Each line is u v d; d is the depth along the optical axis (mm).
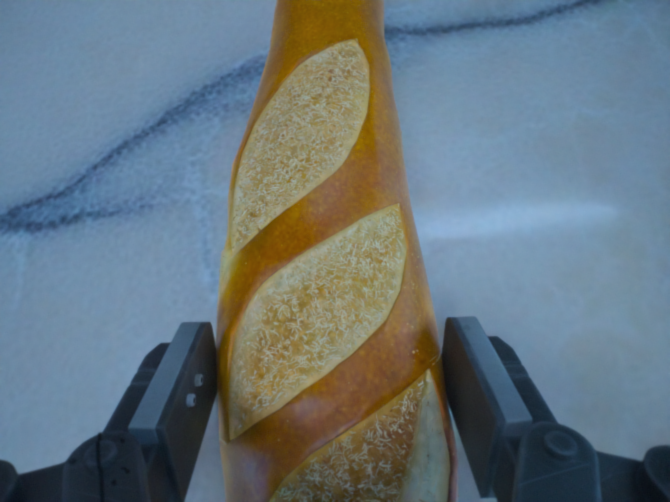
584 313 147
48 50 199
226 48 193
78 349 151
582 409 137
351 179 120
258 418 101
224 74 188
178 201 169
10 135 184
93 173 175
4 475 69
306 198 116
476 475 91
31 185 175
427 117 176
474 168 167
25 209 171
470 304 150
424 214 162
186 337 104
